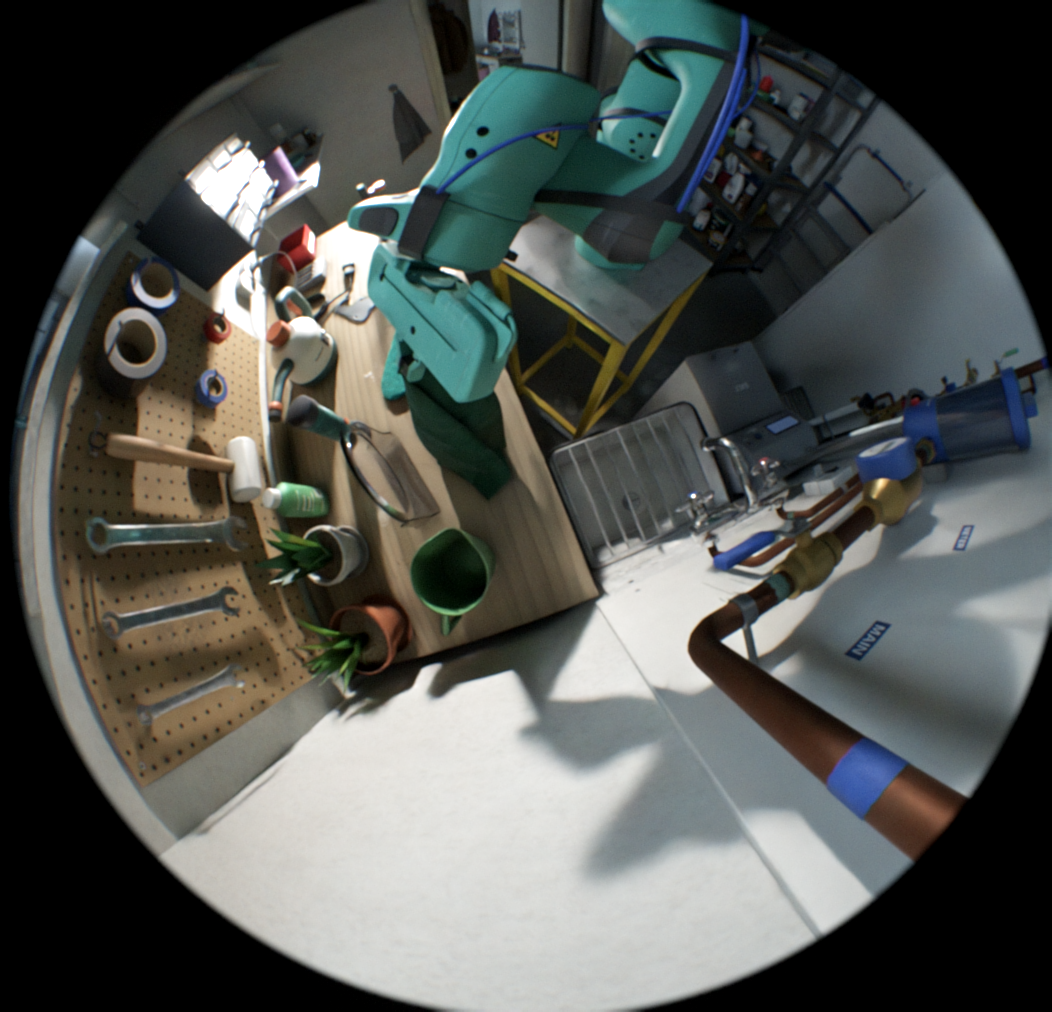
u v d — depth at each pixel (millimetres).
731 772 111
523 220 180
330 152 609
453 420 407
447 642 542
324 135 474
